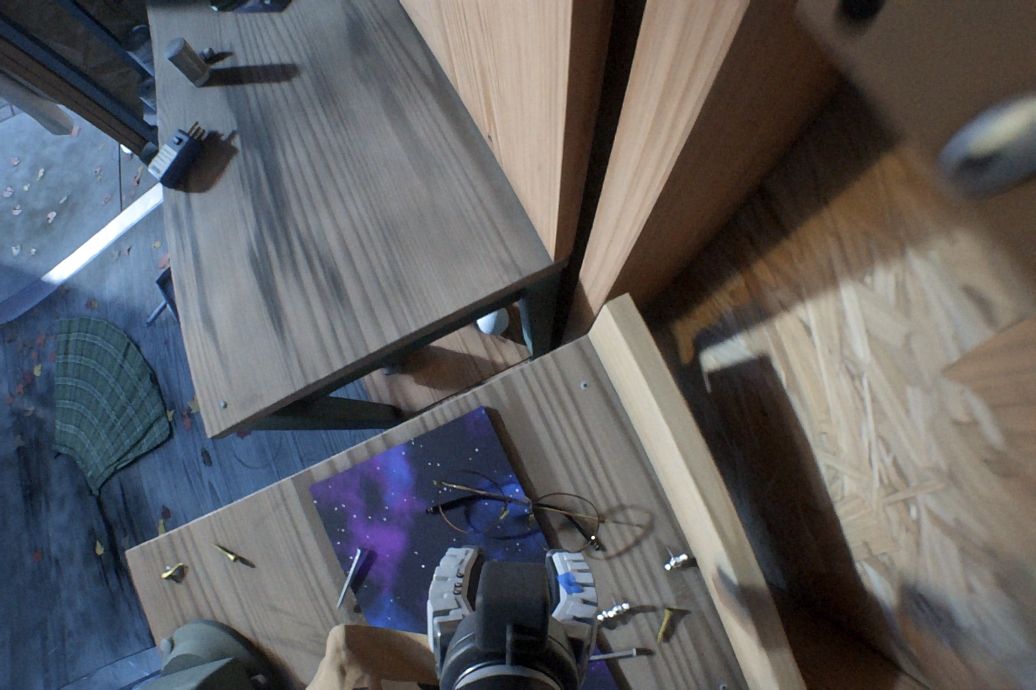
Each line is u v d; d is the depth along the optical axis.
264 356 0.368
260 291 0.380
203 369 0.373
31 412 1.419
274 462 1.272
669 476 0.282
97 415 1.364
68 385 1.400
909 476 0.179
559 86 0.163
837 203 0.167
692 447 0.238
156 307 1.420
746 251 0.261
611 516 0.319
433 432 0.338
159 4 0.497
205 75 0.436
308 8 0.449
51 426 1.396
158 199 1.510
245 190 0.403
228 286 0.385
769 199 0.215
